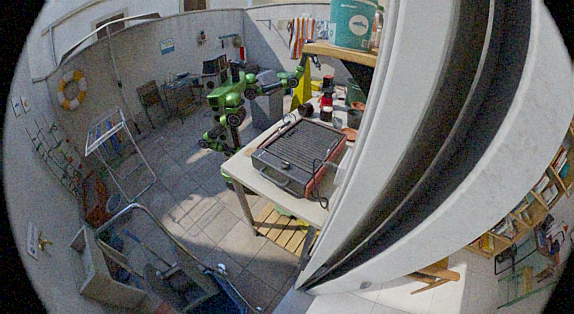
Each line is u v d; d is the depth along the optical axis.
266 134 0.975
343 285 0.370
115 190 1.446
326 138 0.815
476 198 0.075
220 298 0.830
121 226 1.128
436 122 0.109
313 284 0.771
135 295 0.623
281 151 0.739
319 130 0.871
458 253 1.048
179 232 1.265
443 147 0.093
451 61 0.075
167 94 2.628
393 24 0.059
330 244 0.172
